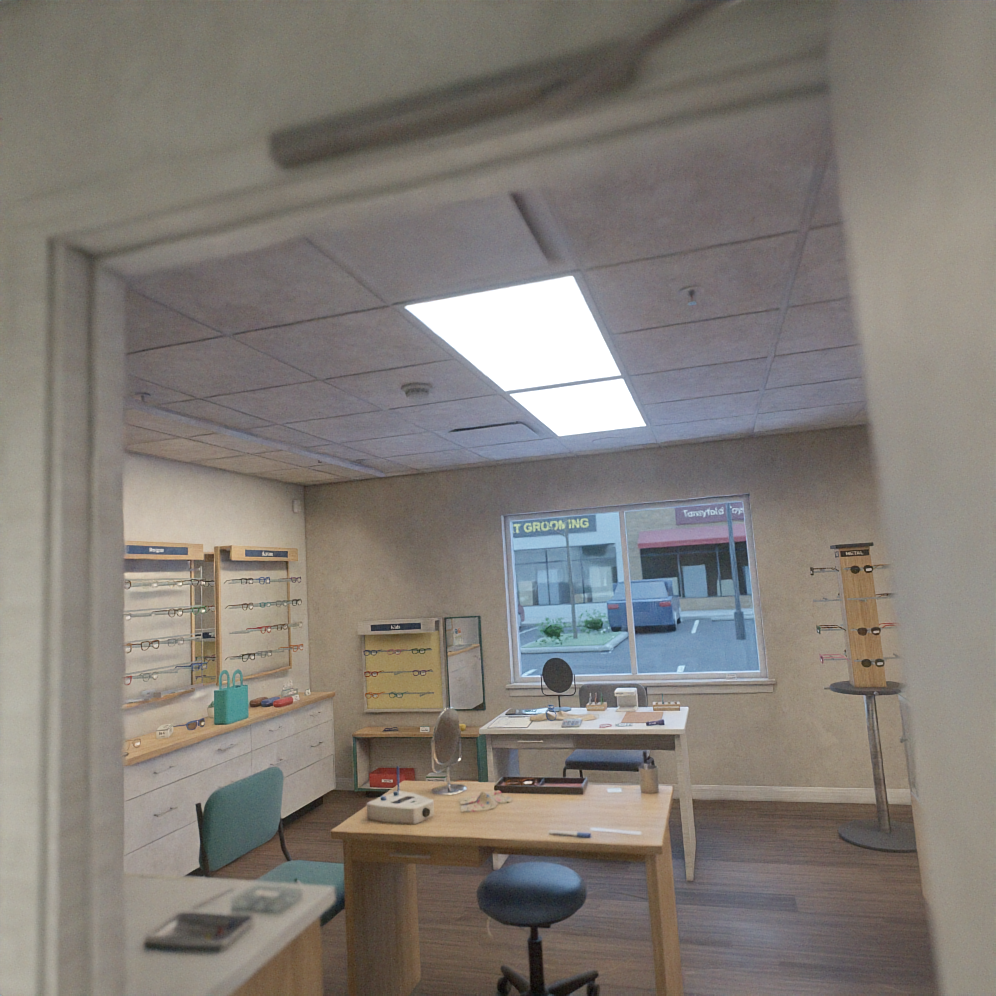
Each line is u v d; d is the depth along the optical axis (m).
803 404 4.076
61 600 0.928
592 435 4.598
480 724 5.358
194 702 4.530
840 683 4.218
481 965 2.924
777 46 0.716
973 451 0.390
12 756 0.906
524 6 0.812
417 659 5.527
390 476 5.756
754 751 4.798
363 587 5.743
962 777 0.476
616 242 1.939
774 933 3.034
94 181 0.962
